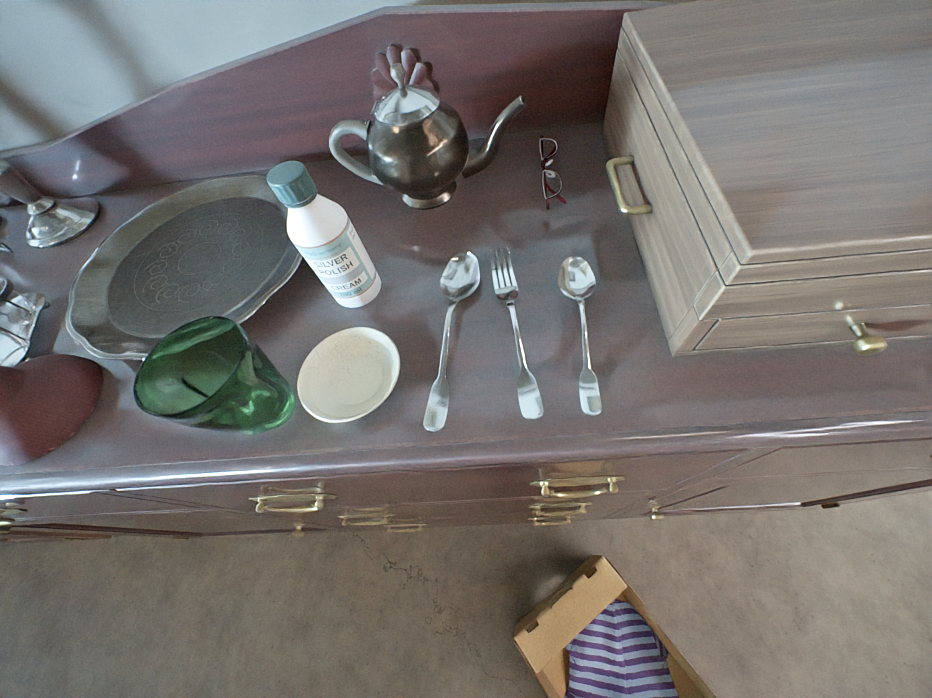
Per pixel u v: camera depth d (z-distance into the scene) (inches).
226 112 19.22
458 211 18.06
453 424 12.63
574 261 15.23
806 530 39.72
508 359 13.62
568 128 20.34
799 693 33.68
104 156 21.03
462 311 14.99
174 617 43.18
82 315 16.28
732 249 9.11
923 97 10.30
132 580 45.81
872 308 10.46
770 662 34.94
